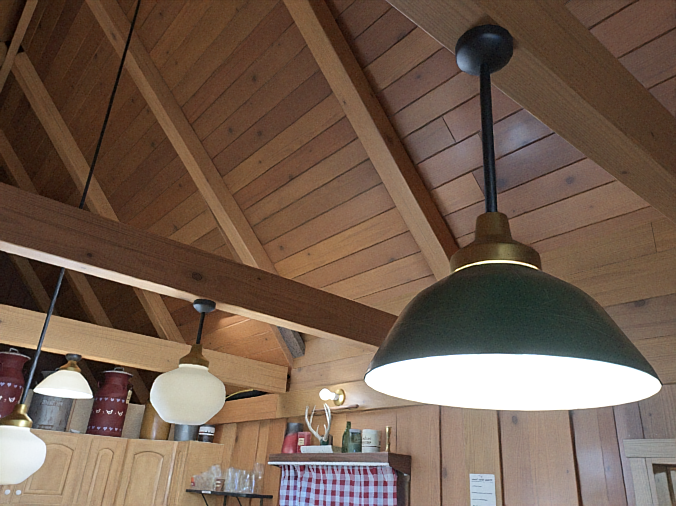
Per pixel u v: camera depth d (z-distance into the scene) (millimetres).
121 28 3806
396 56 2735
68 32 4332
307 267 3851
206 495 4322
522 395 766
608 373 674
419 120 2812
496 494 2518
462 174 2796
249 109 3520
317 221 3588
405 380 751
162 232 4584
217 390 1940
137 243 1981
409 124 2857
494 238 672
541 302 545
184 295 2077
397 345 578
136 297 5370
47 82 4847
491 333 517
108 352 3308
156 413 4681
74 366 3168
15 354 4238
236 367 3821
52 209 1828
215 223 4052
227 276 2181
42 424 4214
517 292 556
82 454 4327
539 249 2719
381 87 2862
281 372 4044
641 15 2069
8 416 2122
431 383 772
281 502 3540
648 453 2075
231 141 3759
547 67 882
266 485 3901
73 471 4241
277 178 3641
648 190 1192
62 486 4177
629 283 2343
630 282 2341
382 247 3341
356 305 2587
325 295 2481
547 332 512
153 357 3471
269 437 4055
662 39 2062
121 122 4341
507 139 2575
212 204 3984
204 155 3950
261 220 3935
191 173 3975
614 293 2379
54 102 4904
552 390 744
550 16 938
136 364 3394
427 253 2982
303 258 3835
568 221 2568
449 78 2622
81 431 4642
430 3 784
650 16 2055
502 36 806
